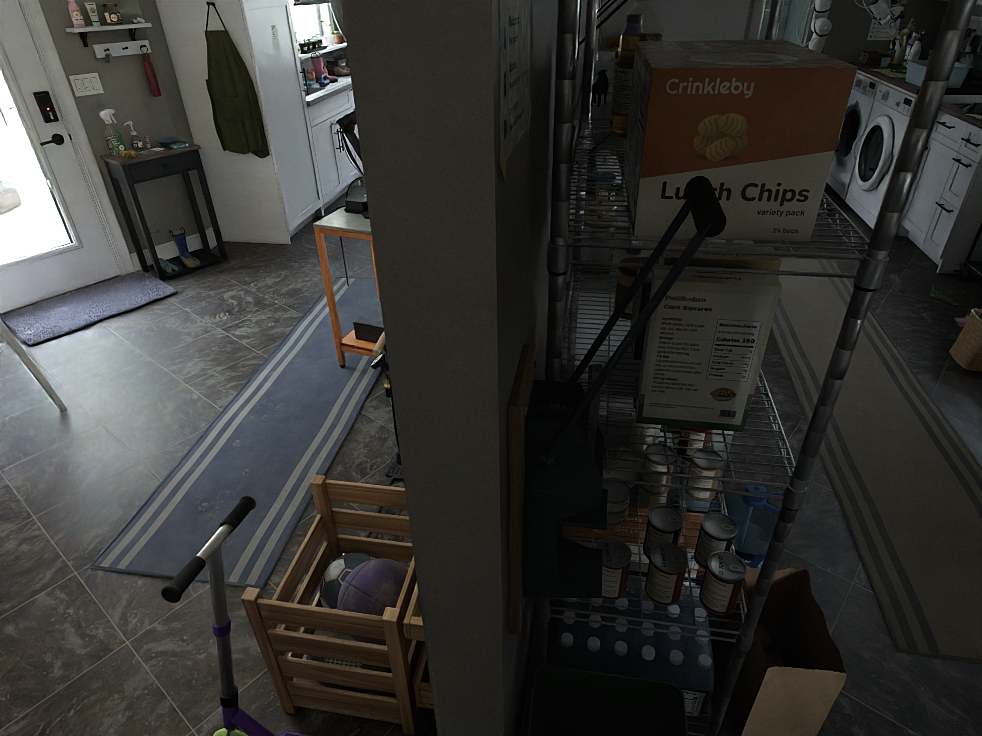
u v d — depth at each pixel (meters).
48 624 1.961
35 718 1.710
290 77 4.491
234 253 4.571
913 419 2.730
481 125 0.514
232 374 3.176
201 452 2.652
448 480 0.745
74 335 3.566
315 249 4.600
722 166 0.811
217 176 4.499
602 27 2.822
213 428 2.791
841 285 3.876
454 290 0.602
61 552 2.208
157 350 3.400
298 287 4.045
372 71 0.505
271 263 4.395
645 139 0.807
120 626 1.950
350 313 3.708
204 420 2.851
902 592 1.983
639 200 0.851
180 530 2.279
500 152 0.546
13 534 2.286
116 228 4.098
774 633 1.821
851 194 5.073
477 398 0.670
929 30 5.063
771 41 0.986
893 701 1.696
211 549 1.233
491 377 0.651
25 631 1.941
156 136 4.111
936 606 1.938
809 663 1.626
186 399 2.997
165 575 2.107
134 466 2.592
